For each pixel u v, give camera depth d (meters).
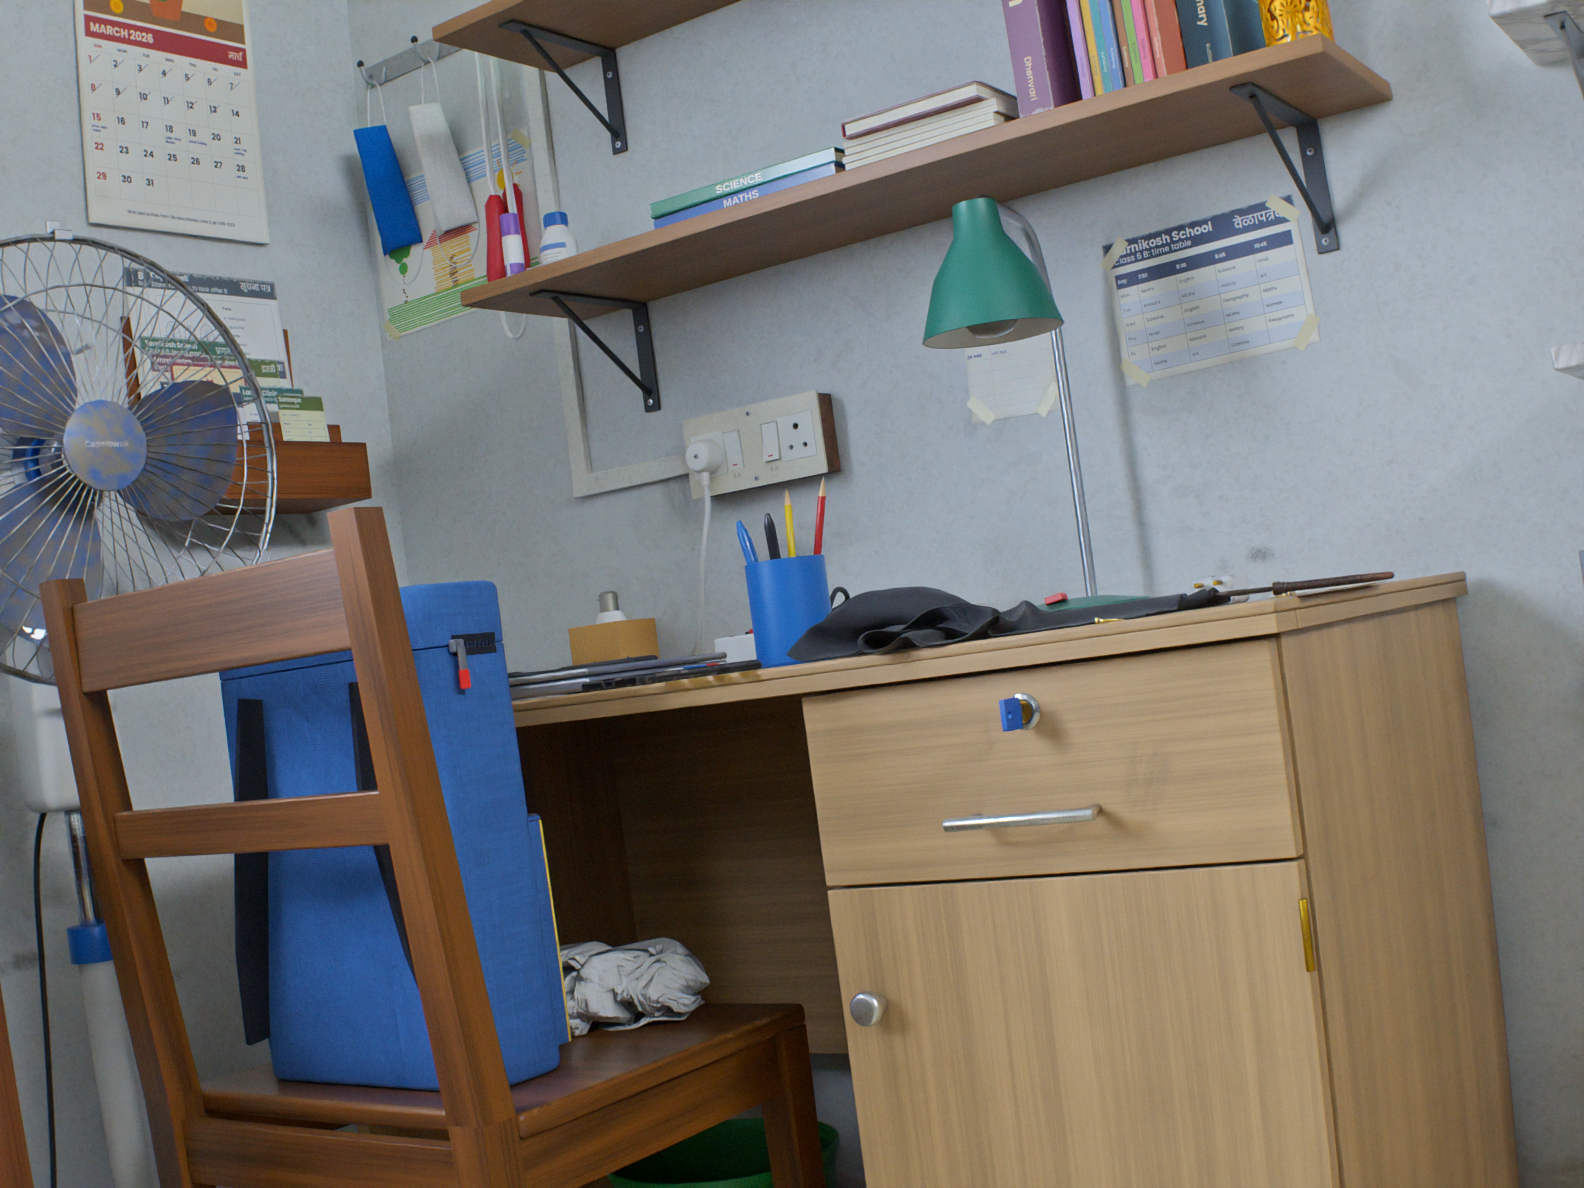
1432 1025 1.424
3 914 1.880
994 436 1.951
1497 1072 1.583
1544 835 1.636
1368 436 1.722
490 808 1.433
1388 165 1.699
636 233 2.216
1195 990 1.254
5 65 2.018
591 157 2.253
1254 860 1.229
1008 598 1.948
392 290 2.456
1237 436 1.798
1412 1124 1.353
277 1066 1.533
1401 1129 1.328
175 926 2.065
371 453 2.432
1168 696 1.260
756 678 1.439
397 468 2.462
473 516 2.384
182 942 2.070
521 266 2.096
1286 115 1.693
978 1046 1.353
